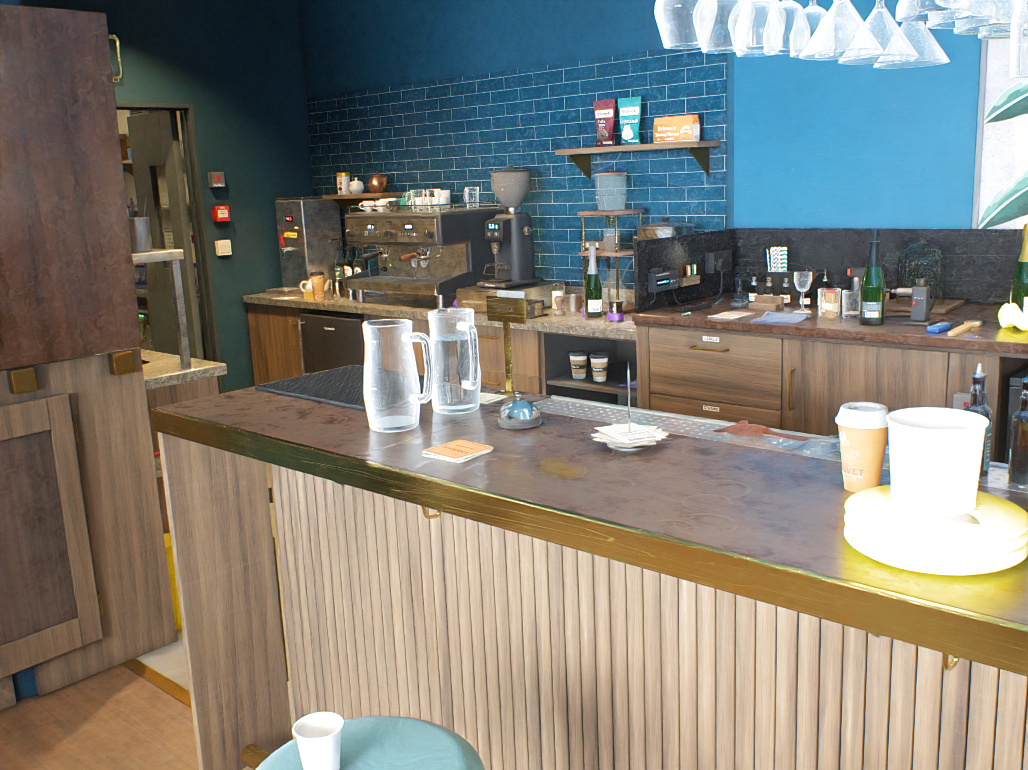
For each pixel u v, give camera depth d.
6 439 2.945
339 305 5.363
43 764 2.772
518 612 1.915
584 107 4.777
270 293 6.024
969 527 1.133
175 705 3.058
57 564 3.111
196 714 2.350
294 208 5.940
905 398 3.207
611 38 4.608
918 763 1.406
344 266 6.007
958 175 3.688
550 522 1.414
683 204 4.505
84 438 3.162
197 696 2.346
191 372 3.608
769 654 1.543
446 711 2.122
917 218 3.818
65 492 3.099
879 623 1.100
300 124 6.194
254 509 2.408
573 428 1.850
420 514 2.056
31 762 2.784
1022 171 3.541
